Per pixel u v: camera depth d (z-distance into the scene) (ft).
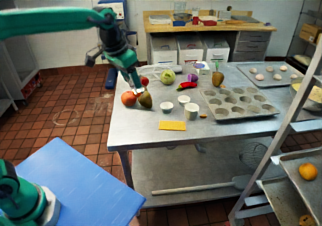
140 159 4.900
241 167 4.652
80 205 1.945
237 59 8.718
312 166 2.032
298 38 10.841
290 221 2.247
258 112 2.915
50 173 2.261
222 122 2.813
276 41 10.870
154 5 9.018
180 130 2.669
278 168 4.576
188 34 8.919
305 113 2.962
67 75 10.624
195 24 7.770
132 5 8.904
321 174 2.118
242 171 4.556
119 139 2.554
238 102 3.042
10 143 6.363
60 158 2.455
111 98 8.628
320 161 2.279
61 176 2.232
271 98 3.322
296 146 6.138
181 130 2.669
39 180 2.173
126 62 1.591
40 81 10.143
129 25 9.503
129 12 9.097
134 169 4.656
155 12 9.093
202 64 4.103
